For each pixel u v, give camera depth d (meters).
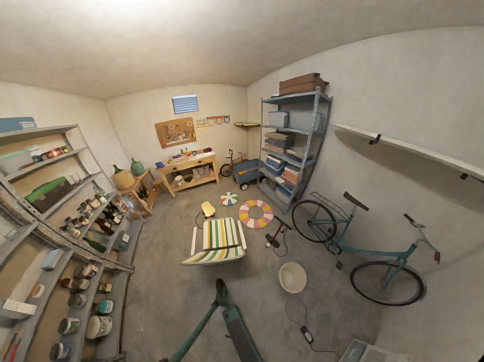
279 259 0.933
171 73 1.018
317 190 1.274
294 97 0.869
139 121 1.428
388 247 0.384
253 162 2.509
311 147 1.218
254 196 2.003
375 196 0.567
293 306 0.479
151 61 0.634
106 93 0.754
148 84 1.092
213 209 1.664
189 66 0.966
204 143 2.360
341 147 0.841
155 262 0.842
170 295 0.564
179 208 1.744
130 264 0.678
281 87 0.944
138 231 1.096
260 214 1.596
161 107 1.533
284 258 0.933
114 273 0.504
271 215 1.519
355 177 0.753
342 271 0.605
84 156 0.608
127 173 1.155
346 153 0.804
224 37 0.556
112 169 1.106
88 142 0.670
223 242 1.038
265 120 1.941
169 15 0.238
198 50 0.690
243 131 2.702
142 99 1.275
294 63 0.919
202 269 0.866
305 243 1.044
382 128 0.426
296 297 0.544
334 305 0.366
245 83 1.882
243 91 2.132
